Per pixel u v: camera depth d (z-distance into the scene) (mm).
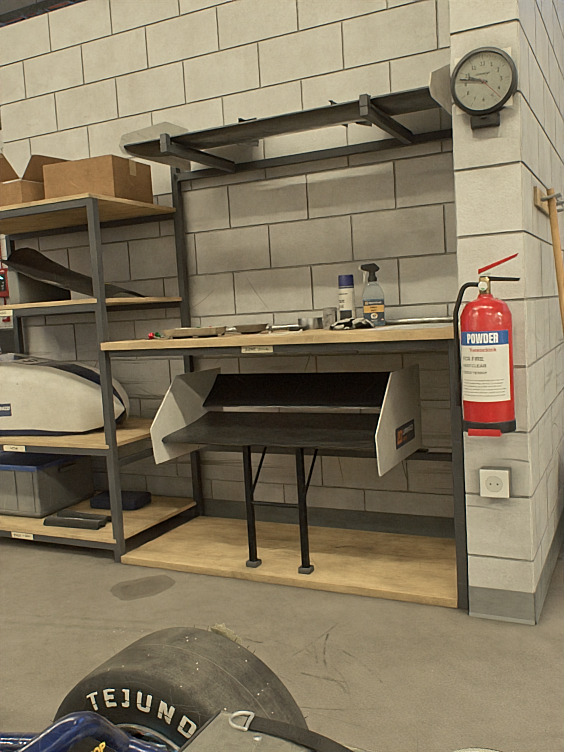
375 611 2366
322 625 2285
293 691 1901
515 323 2139
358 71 2983
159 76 3414
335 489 3232
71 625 2394
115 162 3097
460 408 2280
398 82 2915
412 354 3008
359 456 2888
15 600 2639
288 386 2995
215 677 1141
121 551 2977
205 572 2789
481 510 2243
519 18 2066
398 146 2897
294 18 3083
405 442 2642
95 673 1181
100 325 2891
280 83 3149
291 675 1984
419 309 2975
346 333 2404
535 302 2310
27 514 3374
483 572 2261
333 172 3078
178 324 3515
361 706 1811
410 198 2943
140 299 3139
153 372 3613
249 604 2481
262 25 3153
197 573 2807
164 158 3142
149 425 3397
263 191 3235
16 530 3228
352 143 3027
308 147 3117
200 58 3306
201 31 3289
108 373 2917
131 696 1122
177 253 3409
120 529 2973
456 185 2173
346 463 3195
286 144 3161
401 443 2598
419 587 2468
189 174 3333
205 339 2653
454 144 2163
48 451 3094
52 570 2936
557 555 2770
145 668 1140
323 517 3272
